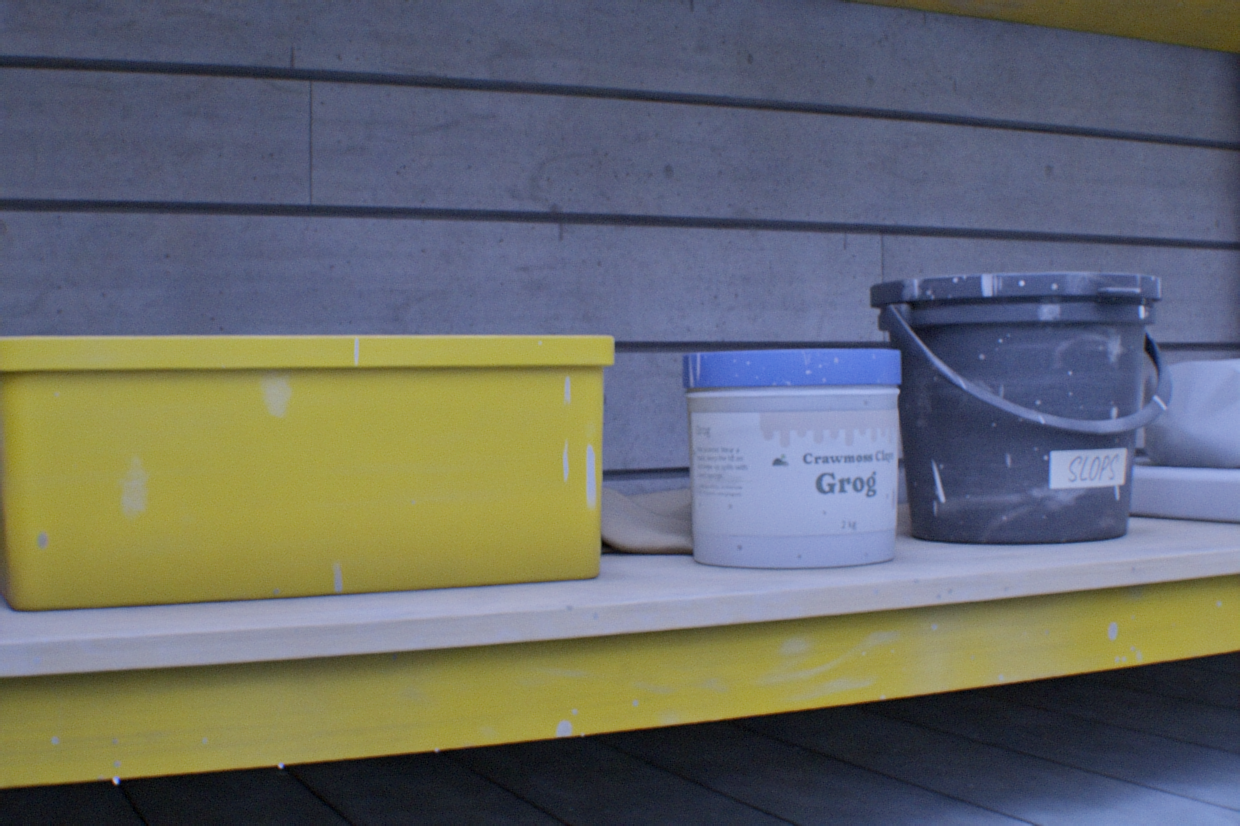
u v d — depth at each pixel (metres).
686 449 1.594
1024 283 1.155
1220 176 1.910
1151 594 1.101
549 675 0.909
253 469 0.929
